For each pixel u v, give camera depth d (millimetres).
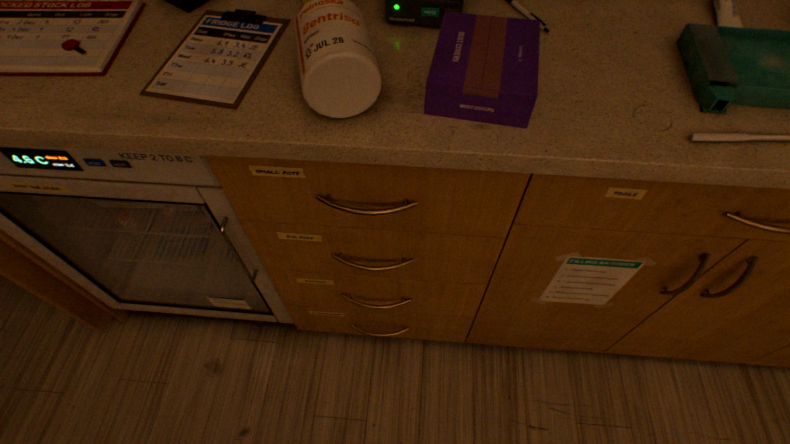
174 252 1014
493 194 704
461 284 980
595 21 778
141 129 643
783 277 840
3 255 1057
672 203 683
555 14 791
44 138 660
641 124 637
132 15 791
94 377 1346
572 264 864
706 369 1337
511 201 715
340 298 1102
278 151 641
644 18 782
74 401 1309
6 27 769
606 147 613
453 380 1330
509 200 713
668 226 734
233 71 706
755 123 635
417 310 1125
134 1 810
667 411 1273
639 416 1267
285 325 1432
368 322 1226
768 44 704
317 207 776
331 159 646
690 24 708
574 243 803
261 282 1092
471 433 1249
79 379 1344
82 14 789
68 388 1329
